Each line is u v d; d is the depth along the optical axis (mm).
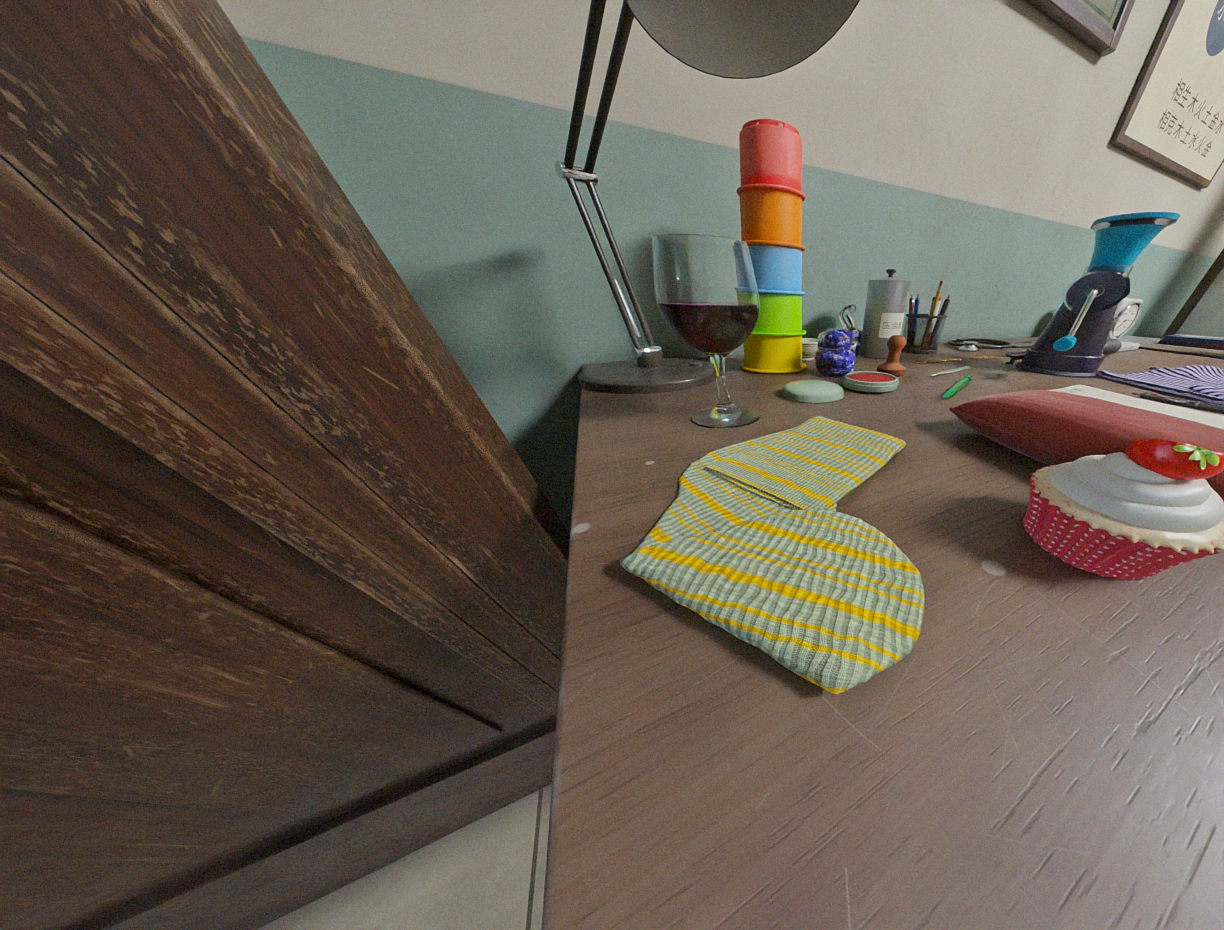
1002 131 631
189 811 259
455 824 436
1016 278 879
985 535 166
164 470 157
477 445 199
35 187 105
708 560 132
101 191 109
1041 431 227
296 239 131
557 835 72
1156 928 63
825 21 207
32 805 208
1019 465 237
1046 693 100
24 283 112
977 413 270
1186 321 1373
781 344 464
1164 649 114
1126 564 135
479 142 355
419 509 205
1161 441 125
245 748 250
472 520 223
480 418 208
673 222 471
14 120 98
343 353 154
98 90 101
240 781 264
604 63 366
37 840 221
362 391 164
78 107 101
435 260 386
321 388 157
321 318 145
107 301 121
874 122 521
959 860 70
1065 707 97
